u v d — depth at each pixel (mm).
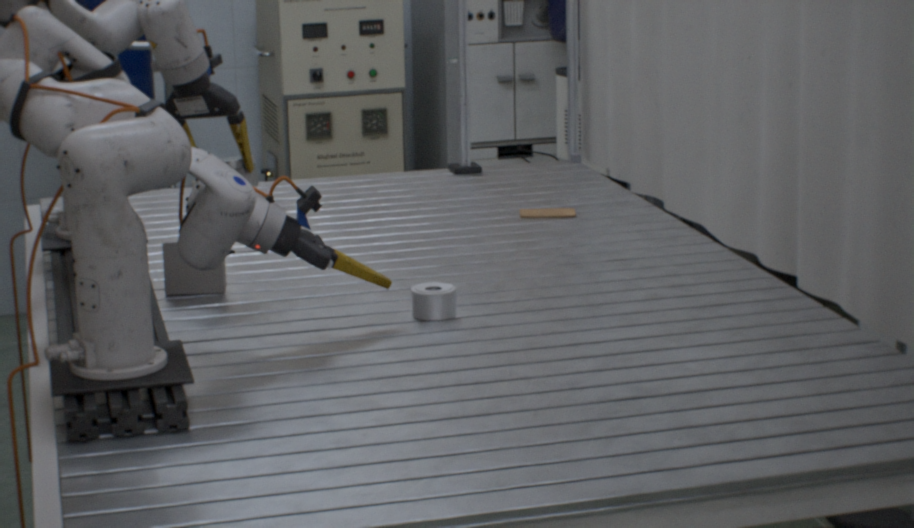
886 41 2317
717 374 2254
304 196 2451
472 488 1889
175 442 2048
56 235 2902
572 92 3628
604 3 3488
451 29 5418
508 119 5554
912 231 2313
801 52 2612
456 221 3146
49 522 1823
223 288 2689
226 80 5826
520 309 2572
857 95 2431
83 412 2058
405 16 5938
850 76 2464
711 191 2997
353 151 5399
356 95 5362
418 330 2477
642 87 3282
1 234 5746
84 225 2105
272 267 2844
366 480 1918
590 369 2286
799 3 2606
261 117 5730
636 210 3197
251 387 2242
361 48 5328
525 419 2102
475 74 5488
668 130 3150
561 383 2232
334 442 2038
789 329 2442
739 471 1919
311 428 2086
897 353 2328
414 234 3049
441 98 5529
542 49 5527
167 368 2177
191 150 2177
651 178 3305
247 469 1958
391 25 5338
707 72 2992
